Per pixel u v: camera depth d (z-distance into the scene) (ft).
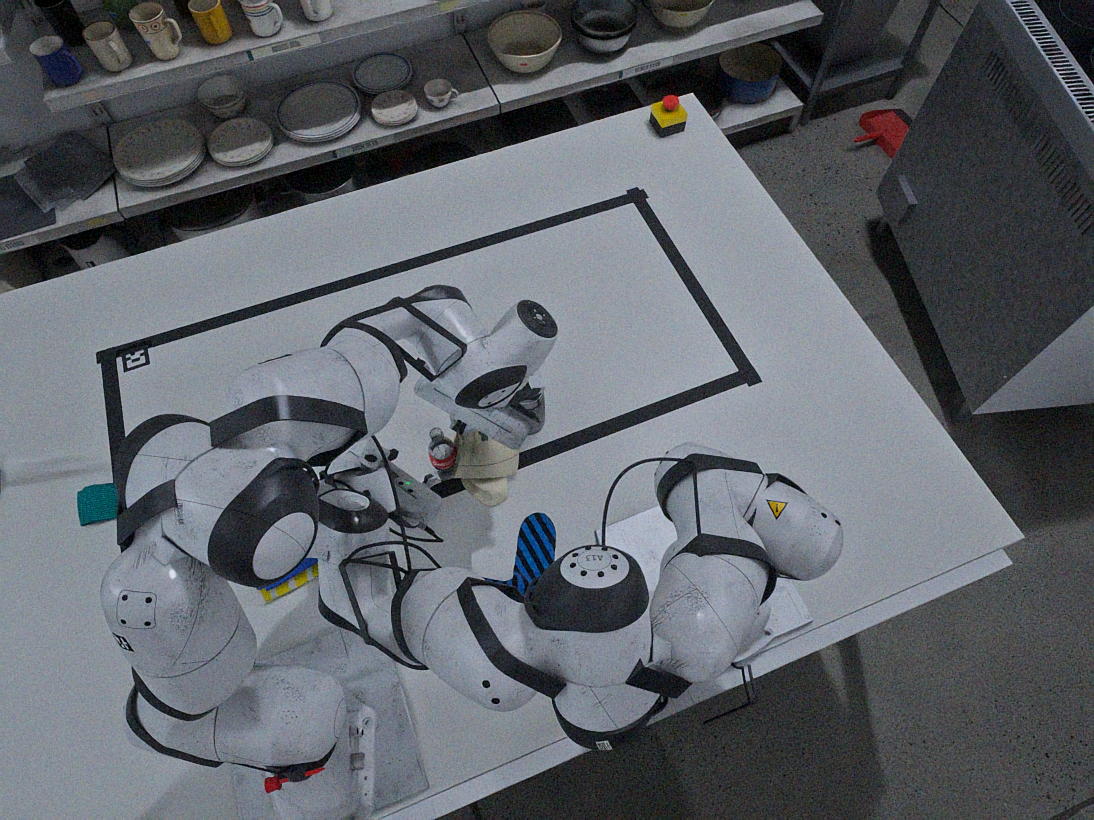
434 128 7.564
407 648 2.571
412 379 4.815
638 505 4.348
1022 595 6.573
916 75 10.058
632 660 2.259
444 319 3.119
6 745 3.782
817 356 4.831
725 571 2.490
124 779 3.692
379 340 2.669
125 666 3.962
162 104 7.705
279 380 2.209
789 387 4.720
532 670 2.251
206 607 2.195
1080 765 5.900
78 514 4.386
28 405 4.784
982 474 7.153
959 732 6.038
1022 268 6.085
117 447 4.616
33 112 7.288
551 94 7.756
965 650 6.353
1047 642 6.370
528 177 5.697
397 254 5.344
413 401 4.733
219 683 2.359
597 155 5.798
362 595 3.094
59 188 7.053
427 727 3.778
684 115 5.755
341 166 8.350
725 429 4.582
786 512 2.943
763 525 2.948
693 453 3.068
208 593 2.202
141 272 5.315
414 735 3.738
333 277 5.252
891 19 10.674
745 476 3.030
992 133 6.304
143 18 6.088
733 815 5.784
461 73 7.863
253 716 2.615
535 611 2.288
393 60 7.894
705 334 4.937
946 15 10.691
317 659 3.920
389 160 8.440
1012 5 5.828
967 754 5.958
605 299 5.100
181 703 2.350
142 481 2.151
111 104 7.507
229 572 2.032
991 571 4.117
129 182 7.169
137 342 5.010
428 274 5.245
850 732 6.057
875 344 4.867
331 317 5.078
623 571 2.253
